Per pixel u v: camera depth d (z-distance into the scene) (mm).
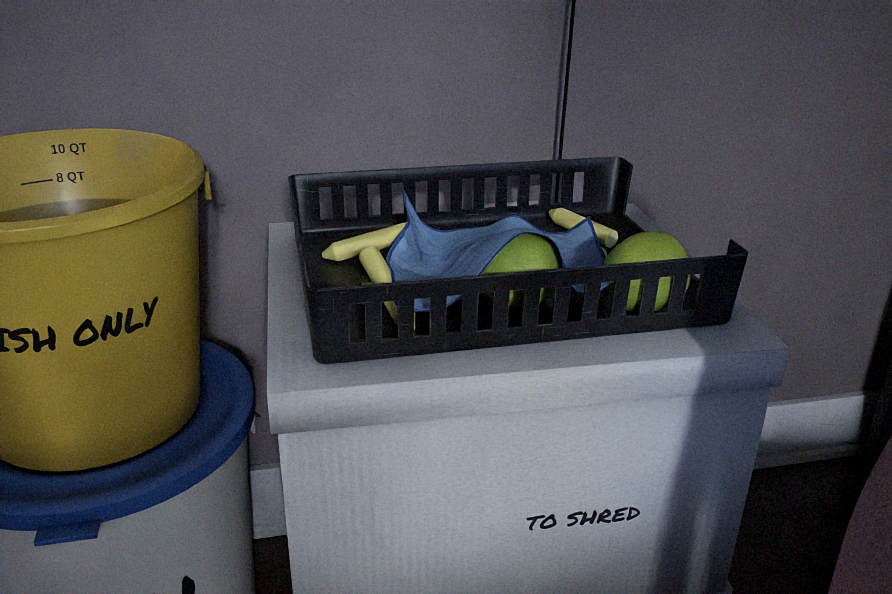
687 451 681
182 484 748
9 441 730
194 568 815
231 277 1031
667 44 1015
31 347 668
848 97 1102
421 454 633
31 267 631
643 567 734
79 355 684
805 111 1097
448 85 980
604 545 713
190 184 704
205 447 779
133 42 886
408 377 600
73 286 651
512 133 1024
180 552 792
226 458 791
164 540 772
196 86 920
